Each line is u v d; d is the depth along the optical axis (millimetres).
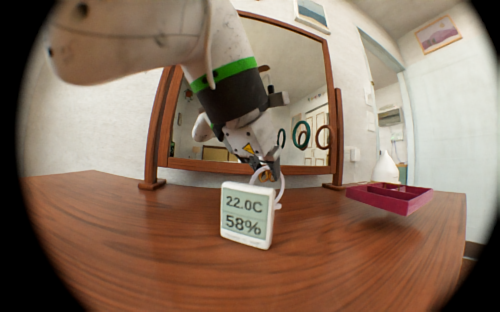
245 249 134
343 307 50
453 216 101
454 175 552
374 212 221
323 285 77
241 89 160
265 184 472
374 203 175
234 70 148
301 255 125
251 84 167
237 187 156
